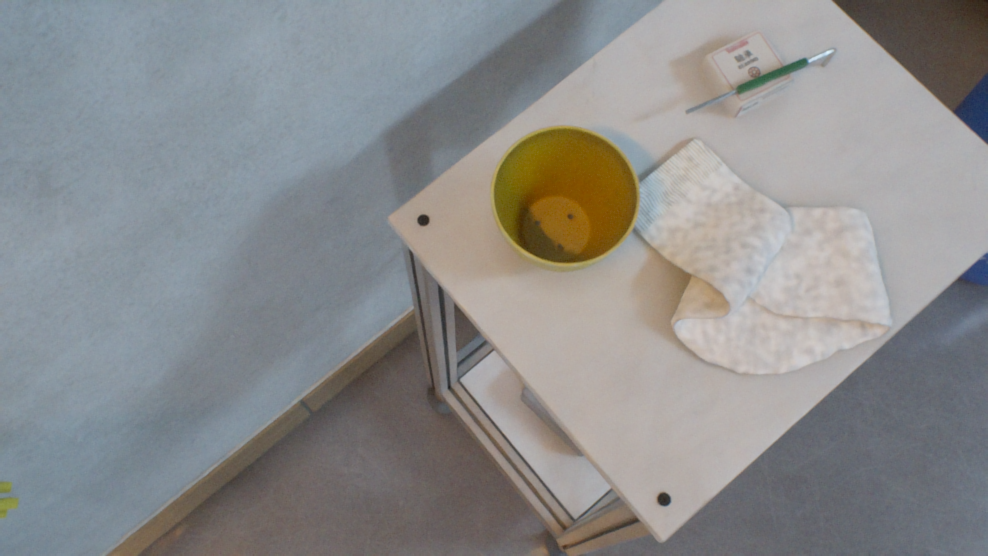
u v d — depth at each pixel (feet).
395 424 4.588
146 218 2.243
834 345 2.270
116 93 1.826
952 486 4.503
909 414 4.598
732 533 4.443
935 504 4.480
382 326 4.345
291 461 4.540
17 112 1.689
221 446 4.083
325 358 4.121
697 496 2.192
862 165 2.421
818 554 4.417
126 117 1.902
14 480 2.900
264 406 4.057
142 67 1.819
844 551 4.421
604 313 2.314
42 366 2.463
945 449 4.551
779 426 2.237
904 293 2.327
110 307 2.461
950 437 4.567
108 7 1.641
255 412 4.036
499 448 4.159
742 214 2.317
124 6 1.665
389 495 4.494
